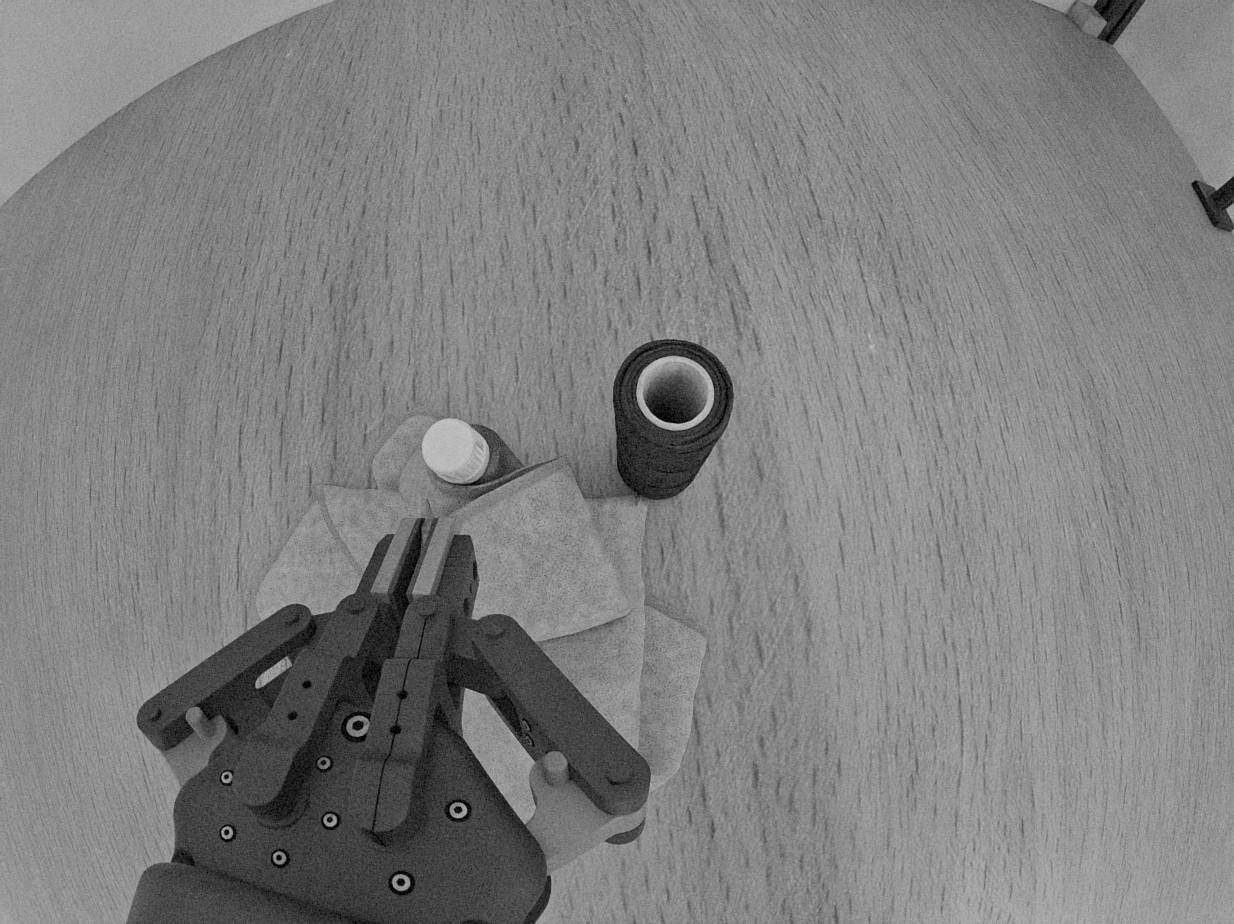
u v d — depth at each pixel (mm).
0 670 258
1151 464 279
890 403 288
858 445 284
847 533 276
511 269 306
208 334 305
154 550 278
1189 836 216
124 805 243
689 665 257
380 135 332
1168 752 237
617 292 302
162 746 94
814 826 247
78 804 239
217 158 339
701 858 245
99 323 313
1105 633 259
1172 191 333
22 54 208
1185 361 294
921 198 316
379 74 347
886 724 256
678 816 250
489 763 255
